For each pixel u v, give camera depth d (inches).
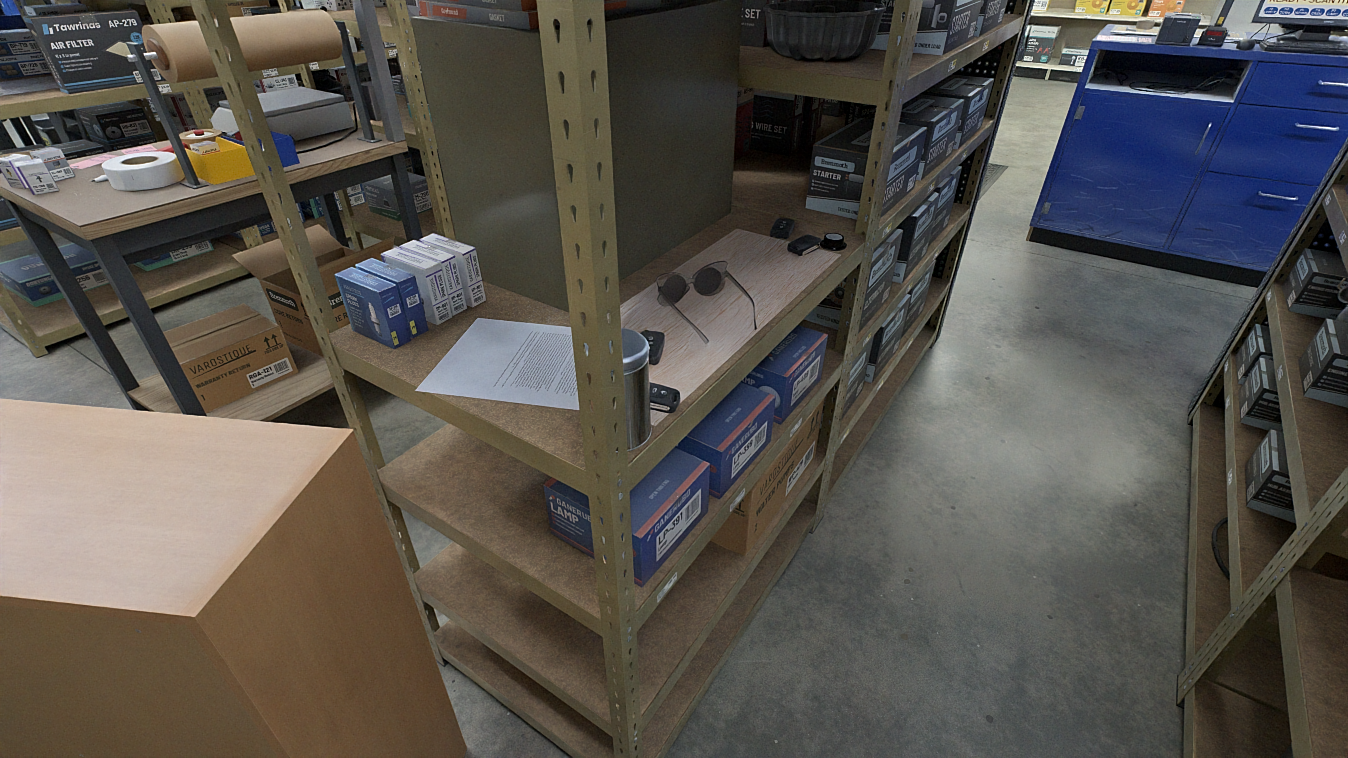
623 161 45.04
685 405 36.84
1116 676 62.31
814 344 55.81
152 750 36.45
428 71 41.61
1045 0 275.40
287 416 93.38
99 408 37.63
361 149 78.68
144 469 33.57
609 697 44.09
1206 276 130.44
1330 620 46.34
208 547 29.49
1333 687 42.38
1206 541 71.73
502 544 44.14
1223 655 56.98
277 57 68.56
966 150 79.27
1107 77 130.28
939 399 97.47
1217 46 114.02
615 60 41.14
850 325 60.20
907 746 56.87
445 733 51.80
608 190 24.33
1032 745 57.09
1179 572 72.19
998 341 110.86
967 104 74.62
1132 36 123.83
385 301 39.66
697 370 39.64
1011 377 102.23
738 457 47.94
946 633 65.75
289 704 32.86
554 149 23.26
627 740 45.92
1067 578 71.35
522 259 45.36
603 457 30.85
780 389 52.87
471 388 38.02
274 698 31.73
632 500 41.23
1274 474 61.50
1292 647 45.19
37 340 104.39
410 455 51.34
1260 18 113.07
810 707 59.53
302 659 33.54
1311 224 77.10
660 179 49.47
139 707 33.54
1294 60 108.37
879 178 52.80
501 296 47.24
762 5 60.46
